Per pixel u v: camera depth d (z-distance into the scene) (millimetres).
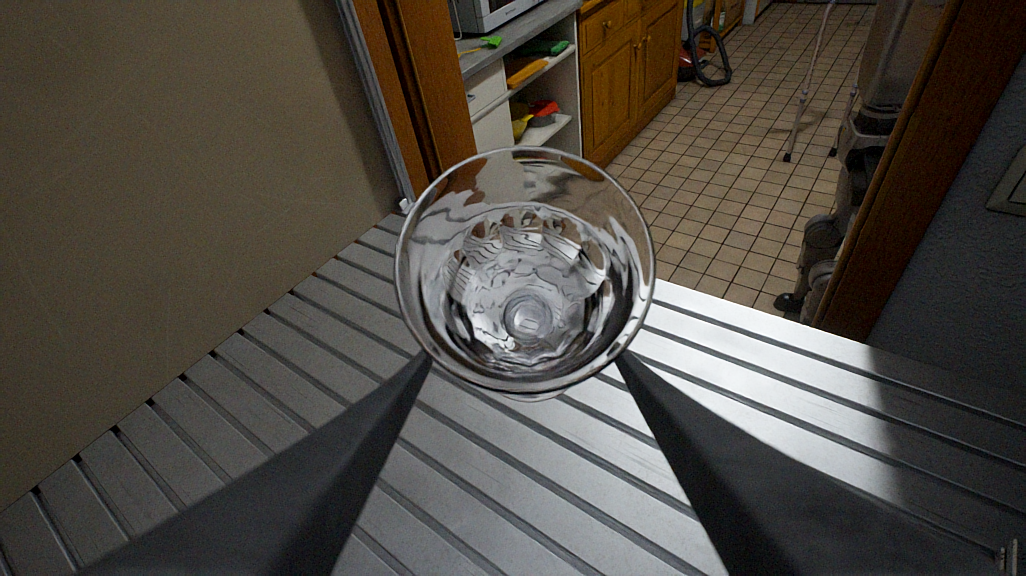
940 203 586
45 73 500
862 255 678
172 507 558
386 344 705
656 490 492
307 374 678
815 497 73
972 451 477
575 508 489
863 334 752
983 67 490
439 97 1088
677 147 2689
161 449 620
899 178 593
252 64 657
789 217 2129
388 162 899
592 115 2338
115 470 607
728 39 3698
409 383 140
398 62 993
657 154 2669
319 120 762
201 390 699
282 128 718
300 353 705
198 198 656
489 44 1609
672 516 470
